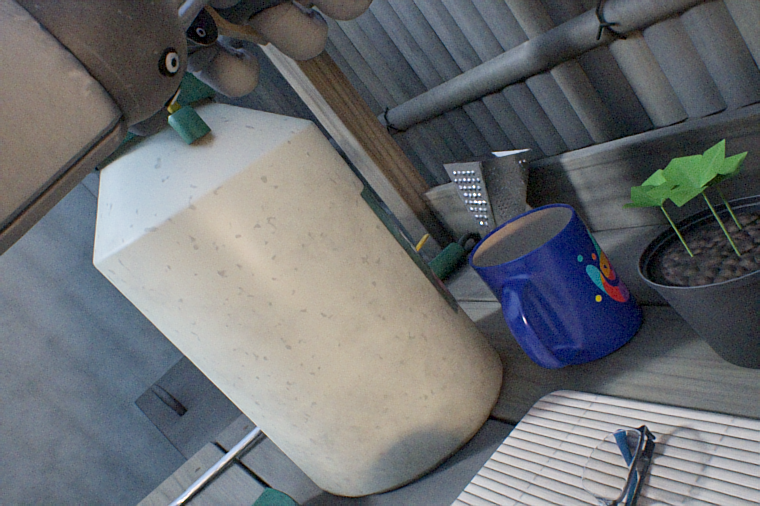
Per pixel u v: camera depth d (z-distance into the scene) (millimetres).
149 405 1050
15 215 62
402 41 905
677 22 624
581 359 417
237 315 365
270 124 385
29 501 1463
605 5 649
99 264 381
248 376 388
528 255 385
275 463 551
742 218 340
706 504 274
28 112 59
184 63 74
